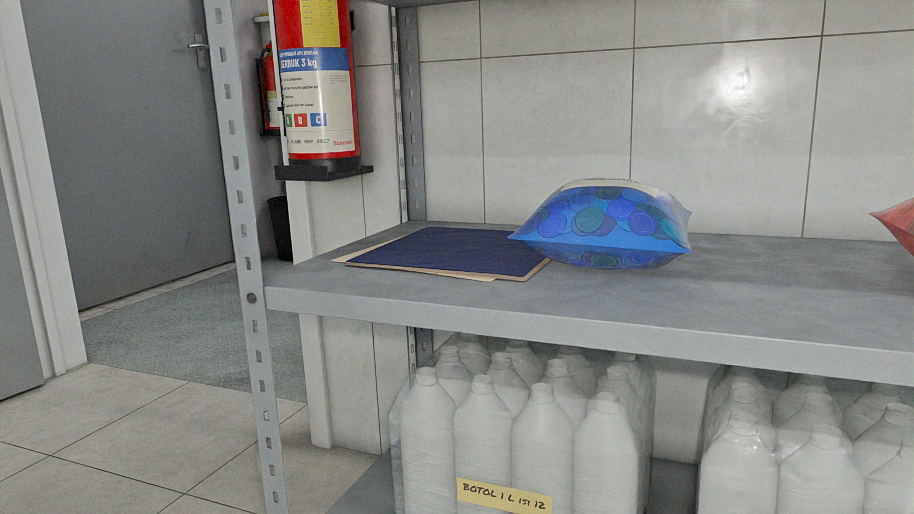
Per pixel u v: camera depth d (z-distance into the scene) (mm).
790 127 883
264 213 3132
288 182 1237
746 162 916
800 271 729
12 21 1631
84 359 1877
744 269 745
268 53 2983
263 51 2934
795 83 868
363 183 1183
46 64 2196
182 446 1387
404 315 675
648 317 593
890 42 816
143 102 2569
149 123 2602
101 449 1386
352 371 1299
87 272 2388
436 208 1134
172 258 2755
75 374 1798
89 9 2330
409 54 1078
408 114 1105
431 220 1144
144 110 2576
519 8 993
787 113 881
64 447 1400
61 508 1181
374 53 1111
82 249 2363
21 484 1263
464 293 688
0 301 1611
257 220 3088
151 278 2659
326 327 1299
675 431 1053
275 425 786
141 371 1803
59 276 1789
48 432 1469
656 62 932
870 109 841
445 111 1083
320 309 718
